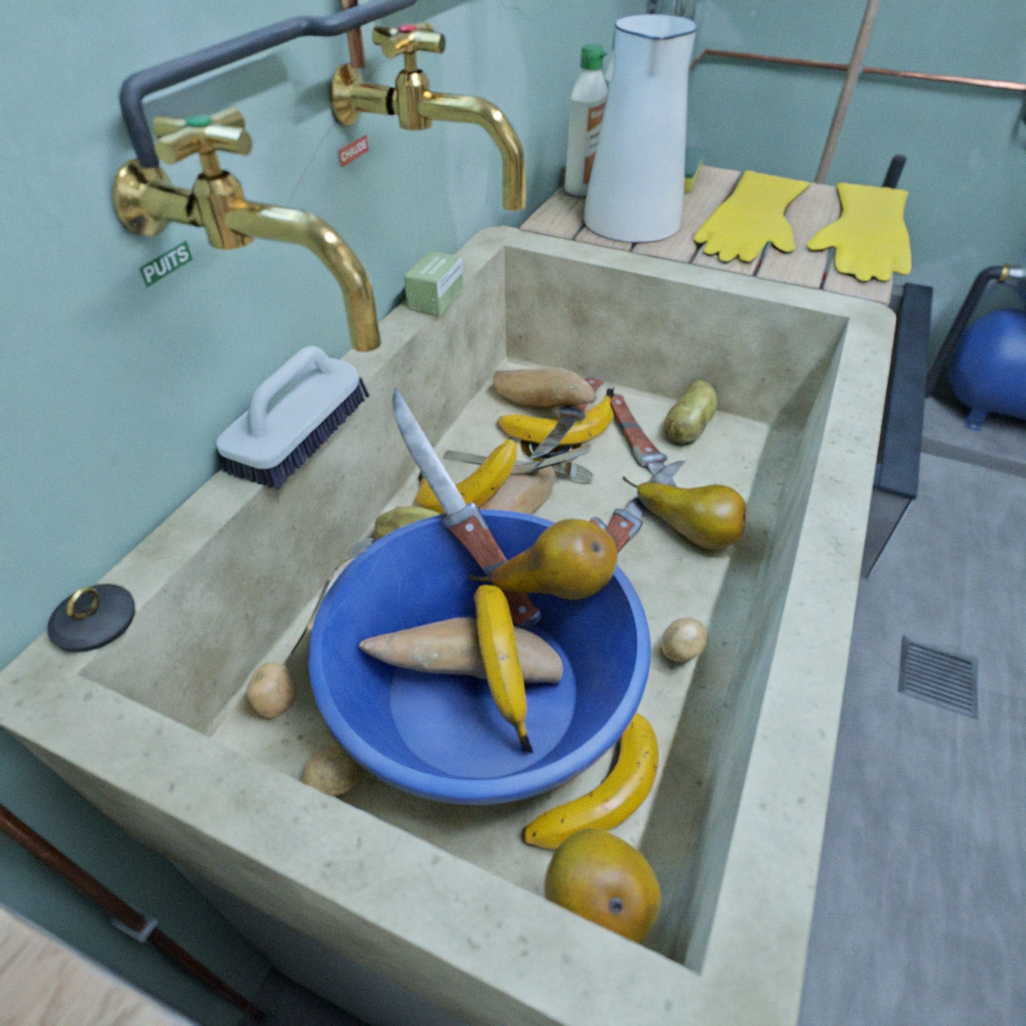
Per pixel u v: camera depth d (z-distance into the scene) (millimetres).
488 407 1025
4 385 464
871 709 1445
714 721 685
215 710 680
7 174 427
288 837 435
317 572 779
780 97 1923
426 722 680
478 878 420
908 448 1570
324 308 753
